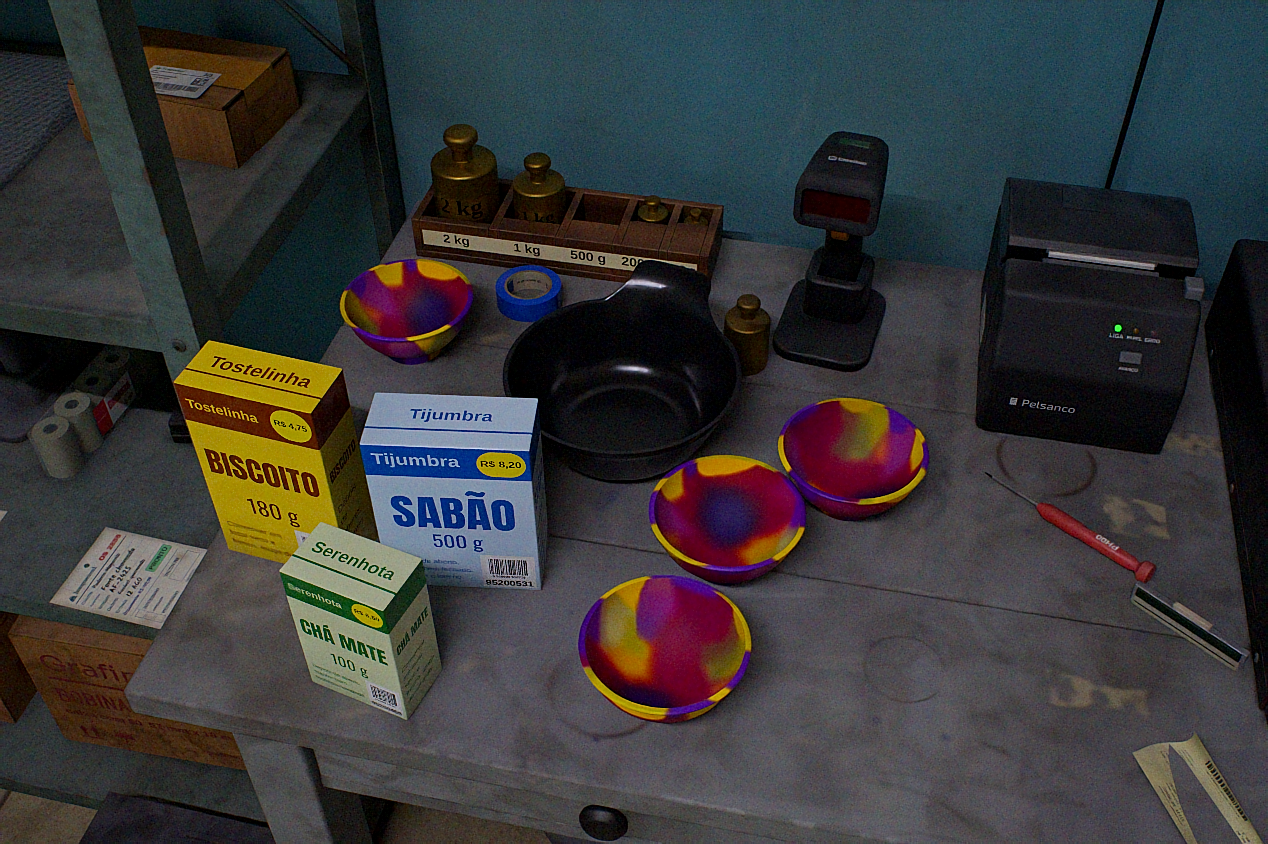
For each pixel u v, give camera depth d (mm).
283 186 1125
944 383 1090
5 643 1622
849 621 911
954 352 1119
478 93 1266
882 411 993
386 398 870
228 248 1060
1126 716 853
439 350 1116
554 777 823
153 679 875
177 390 849
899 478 979
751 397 1078
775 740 841
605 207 1227
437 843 1657
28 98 1237
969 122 1177
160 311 974
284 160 1155
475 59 1241
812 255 1220
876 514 984
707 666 865
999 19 1106
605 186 1308
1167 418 991
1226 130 1129
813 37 1153
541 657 889
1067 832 793
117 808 1492
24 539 1364
